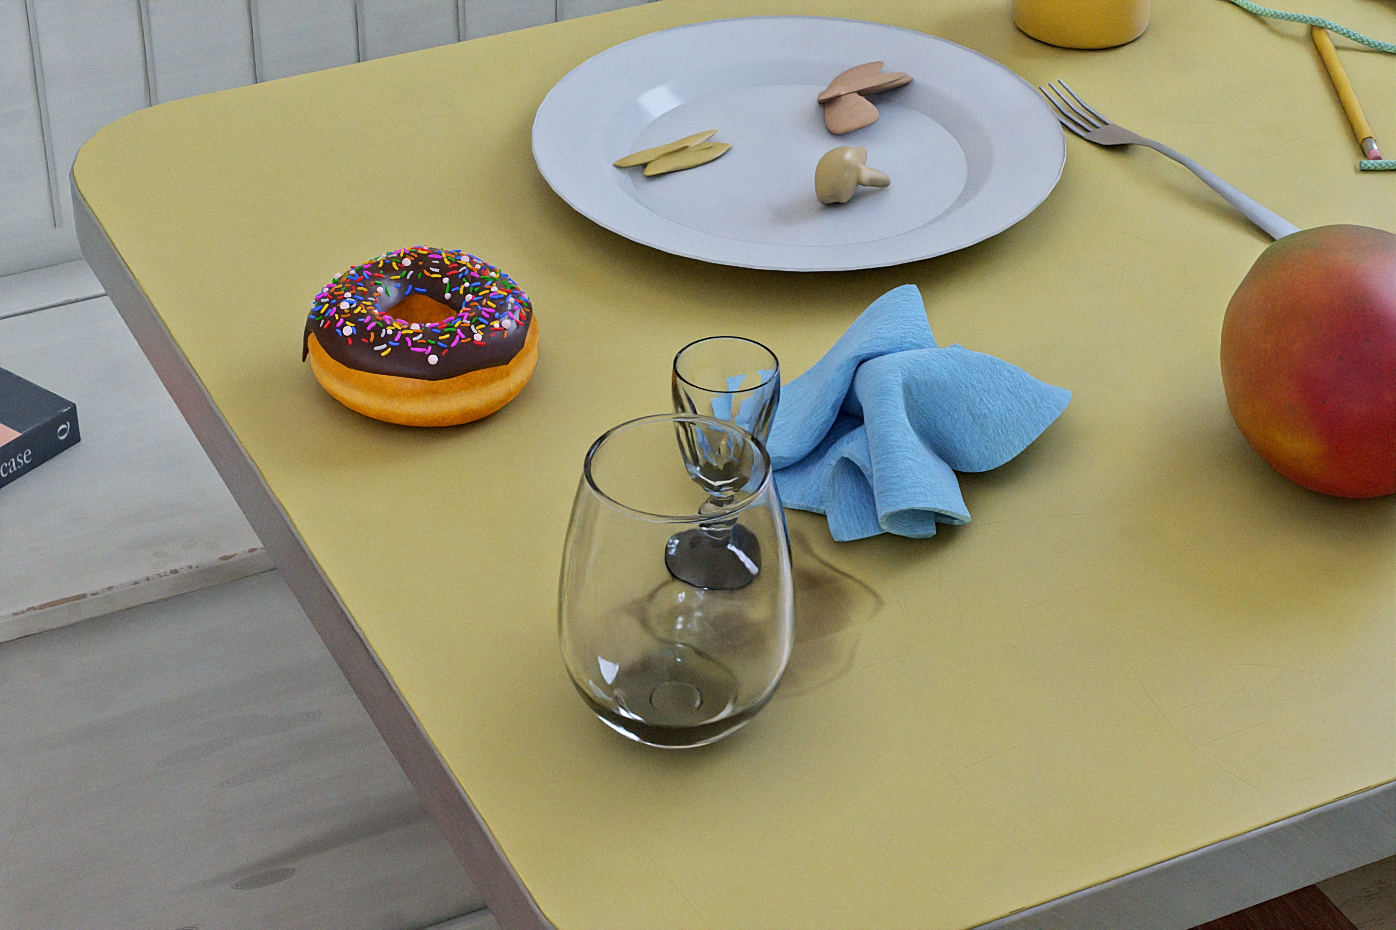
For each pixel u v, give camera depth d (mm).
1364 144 1497
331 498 1237
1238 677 1143
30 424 1791
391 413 1264
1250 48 1597
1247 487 1250
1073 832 1067
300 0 1985
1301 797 1085
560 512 1230
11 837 1804
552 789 1084
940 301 1374
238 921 1926
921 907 1034
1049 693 1134
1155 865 1055
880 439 1195
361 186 1460
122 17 1932
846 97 1504
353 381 1260
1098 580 1194
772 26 1567
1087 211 1446
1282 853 1084
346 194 1453
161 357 1367
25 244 1988
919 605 1179
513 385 1280
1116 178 1474
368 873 1956
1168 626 1170
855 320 1359
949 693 1133
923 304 1263
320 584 1198
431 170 1474
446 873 1989
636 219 1399
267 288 1378
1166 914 1071
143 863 1863
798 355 1334
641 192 1445
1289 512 1235
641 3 2110
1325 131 1518
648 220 1401
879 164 1472
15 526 1752
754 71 1544
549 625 1166
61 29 1917
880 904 1035
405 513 1229
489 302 1277
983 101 1506
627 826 1068
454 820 1100
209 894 1902
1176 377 1322
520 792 1083
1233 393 1228
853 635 1163
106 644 1760
